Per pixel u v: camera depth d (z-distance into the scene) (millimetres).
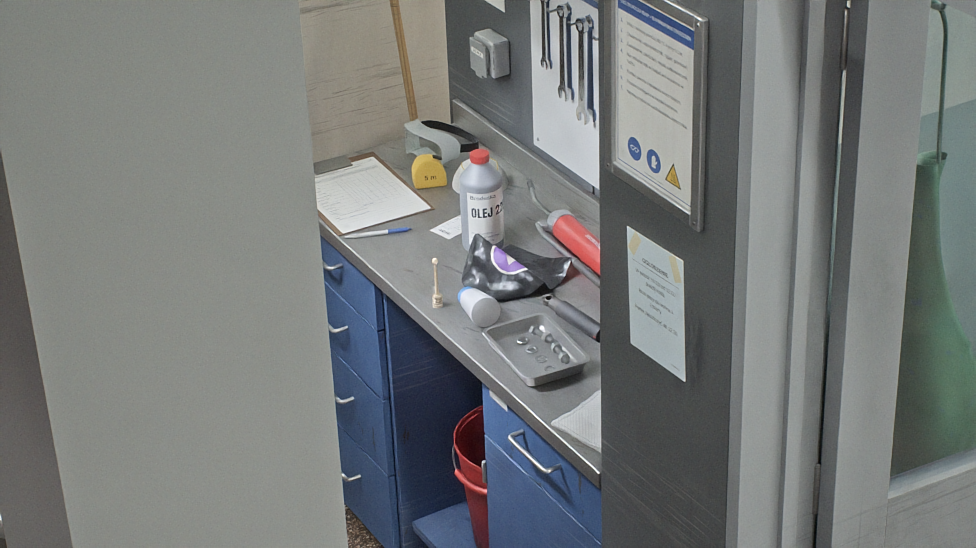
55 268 304
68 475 322
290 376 337
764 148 2656
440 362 4221
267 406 337
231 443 337
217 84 305
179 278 316
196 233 314
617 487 3286
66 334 310
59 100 292
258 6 303
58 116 293
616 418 3217
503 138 4340
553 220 4012
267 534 350
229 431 335
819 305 2854
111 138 299
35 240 300
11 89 287
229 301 324
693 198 2789
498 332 3707
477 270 3886
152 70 298
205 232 315
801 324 2833
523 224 4106
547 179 4214
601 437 3284
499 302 3834
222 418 333
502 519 3818
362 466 4426
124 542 334
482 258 3877
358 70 5297
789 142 2676
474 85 4436
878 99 2663
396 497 4342
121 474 327
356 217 4149
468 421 4246
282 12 305
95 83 294
